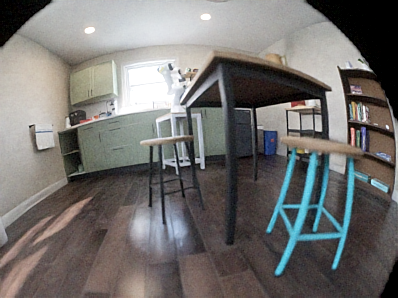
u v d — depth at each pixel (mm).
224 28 1577
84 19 859
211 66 448
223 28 1581
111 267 569
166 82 1574
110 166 2297
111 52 2064
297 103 1671
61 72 1731
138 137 2214
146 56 2226
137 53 2176
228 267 527
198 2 942
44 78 1331
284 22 943
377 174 706
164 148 2318
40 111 1448
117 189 1579
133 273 540
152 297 434
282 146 2657
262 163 2098
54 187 1865
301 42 1122
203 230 780
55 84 1661
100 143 2156
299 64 1466
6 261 470
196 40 2054
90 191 1625
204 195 1206
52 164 1854
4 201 893
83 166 2392
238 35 1741
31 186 1371
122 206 1157
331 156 1514
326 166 433
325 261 401
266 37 1591
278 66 378
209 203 1066
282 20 912
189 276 513
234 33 1695
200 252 630
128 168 2418
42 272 483
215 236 721
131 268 566
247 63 394
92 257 624
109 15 979
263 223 755
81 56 1825
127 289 465
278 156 2605
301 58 1349
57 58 1463
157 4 959
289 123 2287
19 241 686
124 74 2311
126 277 520
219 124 2278
